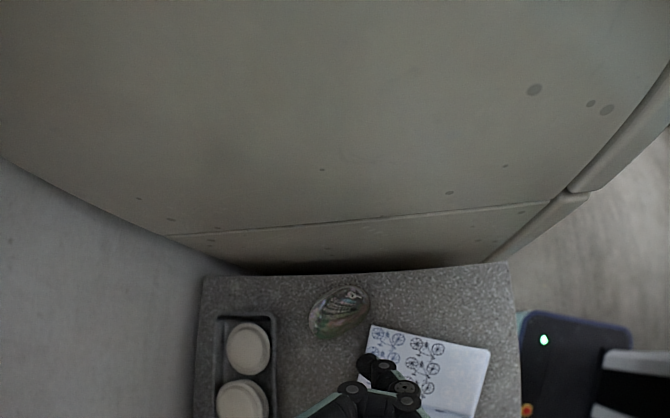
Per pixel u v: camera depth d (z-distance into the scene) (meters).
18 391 0.173
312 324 0.420
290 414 0.381
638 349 0.734
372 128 0.157
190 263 0.535
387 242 0.382
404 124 0.153
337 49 0.108
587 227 1.055
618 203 1.025
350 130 0.160
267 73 0.120
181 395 0.436
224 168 0.201
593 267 0.977
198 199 0.255
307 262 0.517
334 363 0.399
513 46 0.096
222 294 0.504
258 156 0.187
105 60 0.102
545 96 0.119
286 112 0.146
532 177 0.201
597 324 0.708
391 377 0.209
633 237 0.935
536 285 1.054
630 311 0.822
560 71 0.102
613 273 0.925
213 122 0.152
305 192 0.238
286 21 0.096
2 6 0.057
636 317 0.797
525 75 0.109
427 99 0.133
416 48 0.105
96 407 0.269
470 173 0.201
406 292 0.412
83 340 0.284
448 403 0.314
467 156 0.179
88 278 0.314
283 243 0.394
